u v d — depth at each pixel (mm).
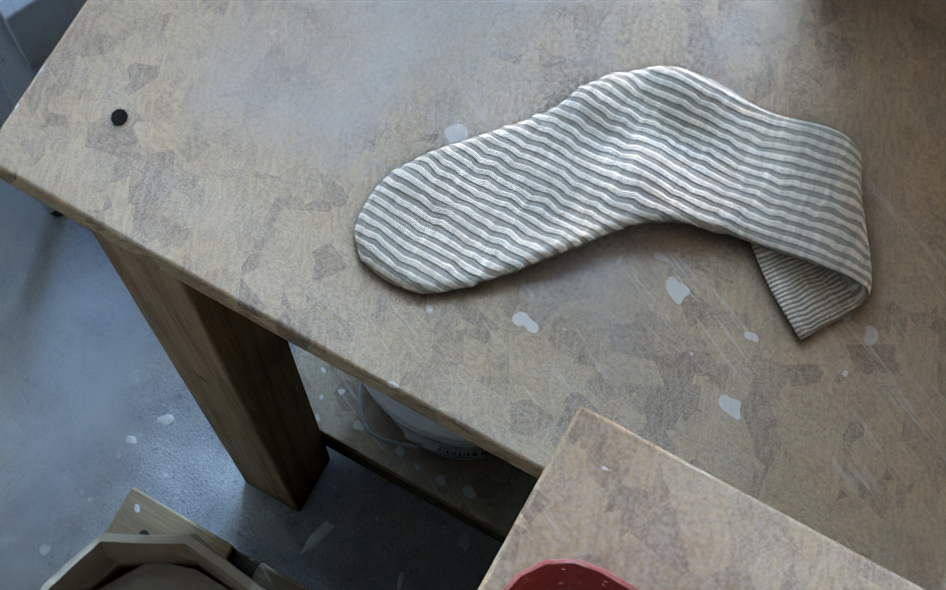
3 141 789
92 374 1579
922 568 734
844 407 755
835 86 801
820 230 761
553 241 768
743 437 751
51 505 1543
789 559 555
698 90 788
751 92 799
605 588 498
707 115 788
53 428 1563
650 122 787
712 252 776
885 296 770
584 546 555
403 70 799
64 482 1549
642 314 767
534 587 502
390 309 766
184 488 1550
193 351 1071
